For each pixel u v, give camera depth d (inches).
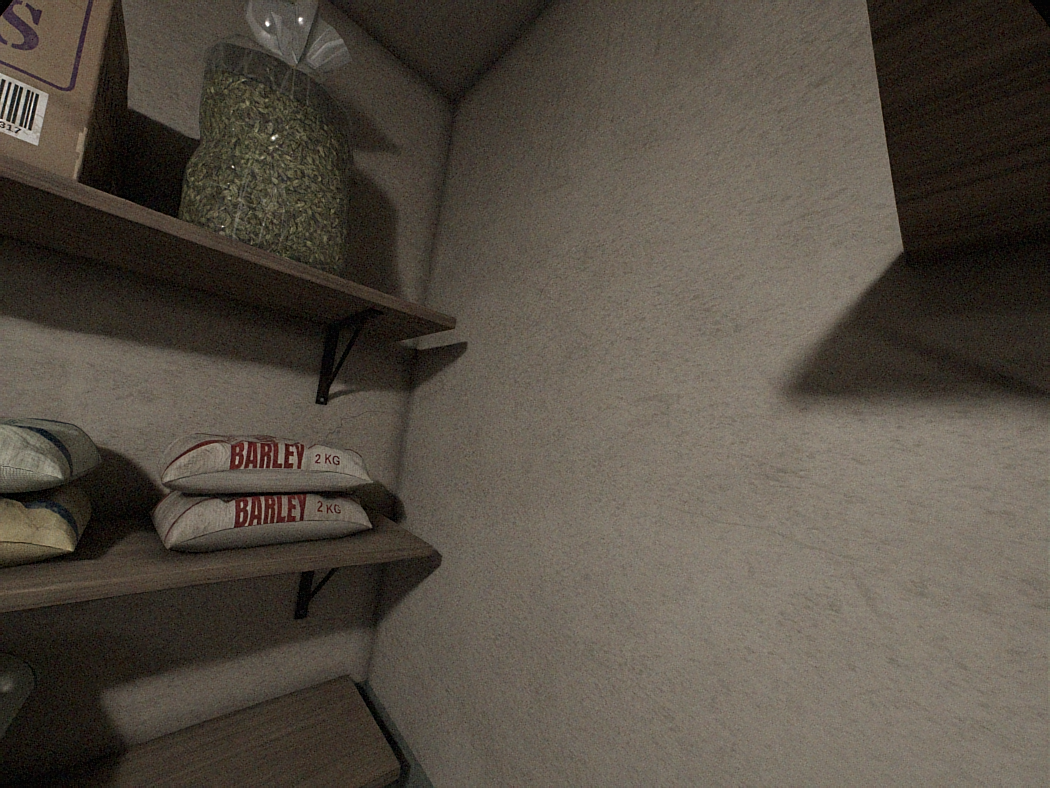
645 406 19.78
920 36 6.55
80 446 20.64
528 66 32.40
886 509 12.71
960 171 9.11
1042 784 9.93
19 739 24.00
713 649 15.82
